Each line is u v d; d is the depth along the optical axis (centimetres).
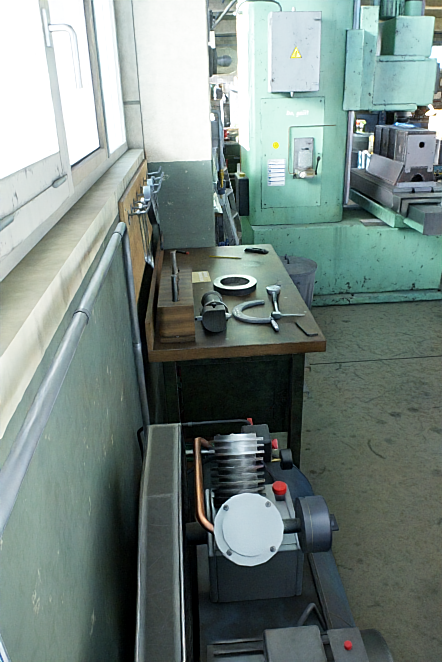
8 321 64.0
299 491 151.7
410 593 181.1
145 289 228.1
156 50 240.5
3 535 52.3
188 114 253.9
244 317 188.0
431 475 236.7
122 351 146.6
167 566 84.0
